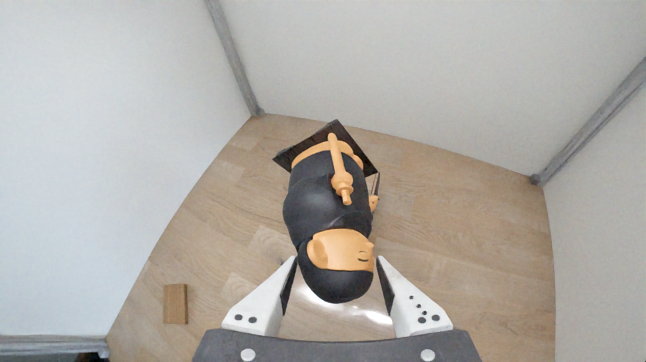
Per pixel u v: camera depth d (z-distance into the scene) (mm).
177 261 514
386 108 611
